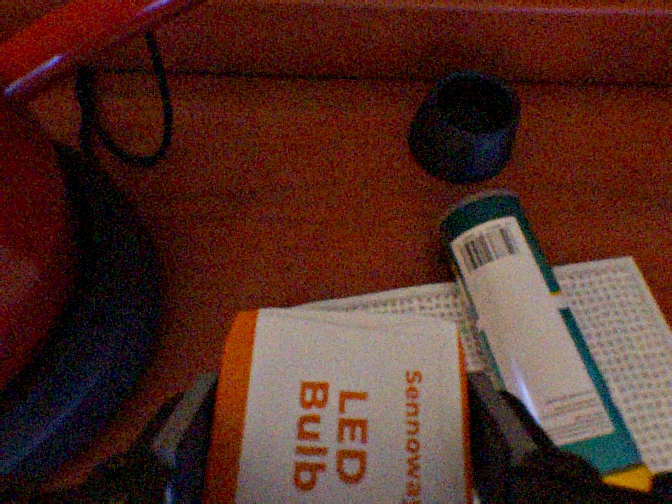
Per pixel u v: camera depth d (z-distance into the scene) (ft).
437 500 0.330
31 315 0.639
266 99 1.303
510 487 0.298
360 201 1.162
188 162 1.202
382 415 0.353
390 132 1.262
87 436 0.828
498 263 0.887
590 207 1.170
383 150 1.234
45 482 0.873
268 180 1.183
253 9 1.143
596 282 1.065
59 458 0.800
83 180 0.858
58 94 1.292
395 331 0.379
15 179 0.575
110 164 1.193
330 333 0.379
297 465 0.341
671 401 0.955
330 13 1.150
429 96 1.121
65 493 0.277
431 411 0.353
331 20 1.167
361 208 1.153
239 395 0.362
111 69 1.319
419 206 1.160
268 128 1.258
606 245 1.123
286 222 1.130
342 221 1.135
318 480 0.337
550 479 0.261
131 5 0.624
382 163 1.215
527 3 1.135
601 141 1.264
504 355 0.848
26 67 0.606
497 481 0.307
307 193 1.169
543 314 0.834
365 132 1.260
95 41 0.626
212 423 0.356
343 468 0.340
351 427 0.350
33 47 0.604
